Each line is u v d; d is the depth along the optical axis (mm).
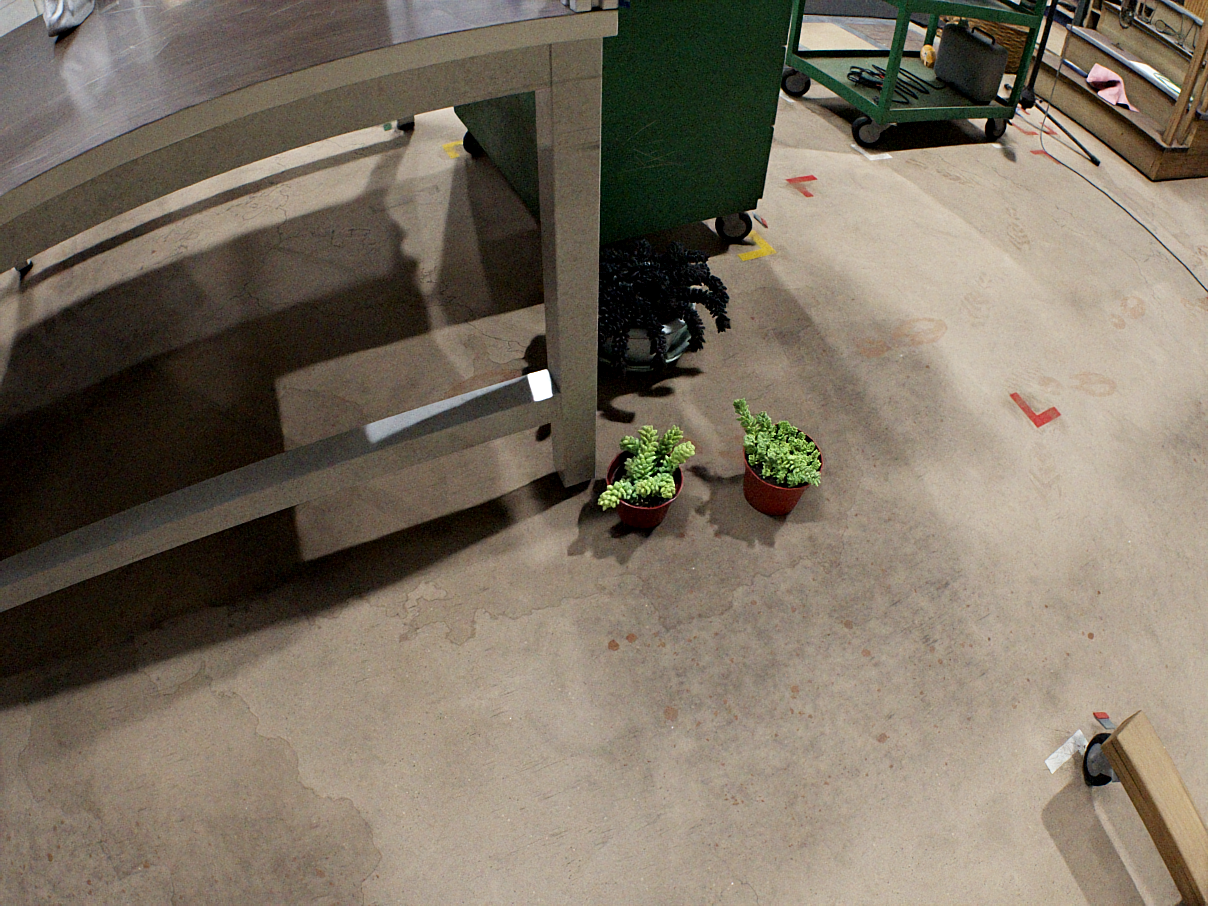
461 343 1298
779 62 1116
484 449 1158
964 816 813
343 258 1460
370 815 822
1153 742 704
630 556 1049
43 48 744
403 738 885
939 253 1518
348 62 482
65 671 897
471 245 1475
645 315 1147
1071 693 906
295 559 1035
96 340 1339
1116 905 700
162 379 1258
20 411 1219
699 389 1238
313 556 1039
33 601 963
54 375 1279
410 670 941
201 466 1134
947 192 1699
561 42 550
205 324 1349
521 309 1353
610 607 1002
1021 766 847
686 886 780
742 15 1010
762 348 1301
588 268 778
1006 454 1171
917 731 889
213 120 467
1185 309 1503
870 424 1201
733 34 1036
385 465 895
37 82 604
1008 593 1009
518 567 1036
